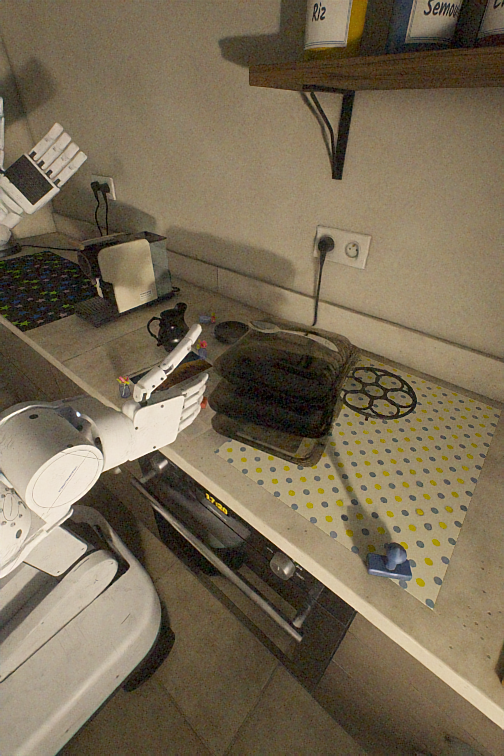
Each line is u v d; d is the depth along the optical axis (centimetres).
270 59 80.5
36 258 154.1
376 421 74.4
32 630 80.2
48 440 32.5
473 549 52.5
